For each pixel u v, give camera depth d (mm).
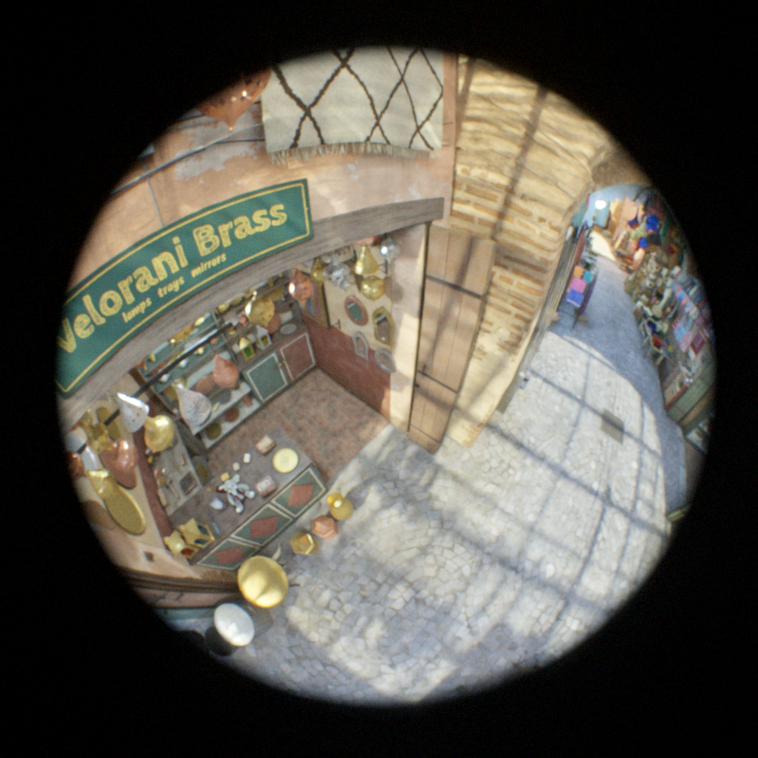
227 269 638
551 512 2210
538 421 3070
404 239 1470
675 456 2259
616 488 2223
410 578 1898
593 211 5874
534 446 2821
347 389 3480
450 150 1068
